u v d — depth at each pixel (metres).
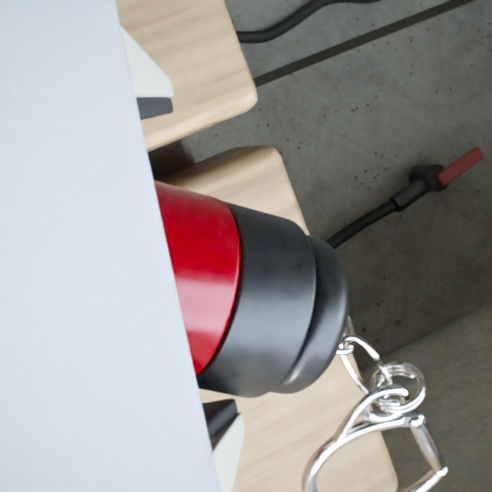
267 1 1.003
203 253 0.141
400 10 1.047
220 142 0.997
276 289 0.145
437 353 1.012
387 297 1.059
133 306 0.051
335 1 1.014
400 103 1.053
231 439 0.150
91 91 0.050
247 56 1.000
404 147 1.057
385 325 1.060
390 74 1.048
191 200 0.145
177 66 0.204
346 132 1.036
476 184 1.084
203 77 0.206
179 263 0.139
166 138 0.205
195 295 0.140
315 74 1.023
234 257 0.143
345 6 1.029
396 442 0.865
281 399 0.214
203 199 0.147
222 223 0.144
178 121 0.205
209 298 0.140
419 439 0.165
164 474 0.050
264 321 0.144
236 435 0.153
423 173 1.032
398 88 1.051
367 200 1.047
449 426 0.858
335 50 1.029
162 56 0.203
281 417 0.214
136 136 0.055
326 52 1.026
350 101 1.036
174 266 0.138
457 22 1.069
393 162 1.054
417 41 1.056
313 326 0.149
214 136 0.995
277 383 0.150
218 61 0.207
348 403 0.219
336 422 0.218
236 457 0.151
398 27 1.049
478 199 1.086
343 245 1.041
